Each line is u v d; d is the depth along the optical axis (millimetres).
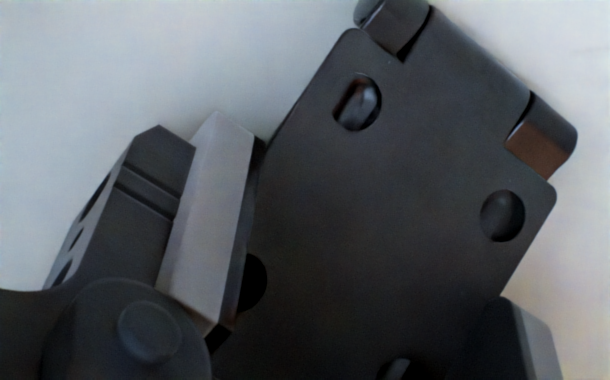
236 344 112
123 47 119
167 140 104
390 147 117
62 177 124
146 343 69
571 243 141
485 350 118
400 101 117
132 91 122
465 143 121
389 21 116
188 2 119
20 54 117
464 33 121
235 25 121
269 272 113
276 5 121
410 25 116
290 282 114
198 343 75
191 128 125
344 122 117
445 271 122
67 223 126
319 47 124
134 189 94
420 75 117
